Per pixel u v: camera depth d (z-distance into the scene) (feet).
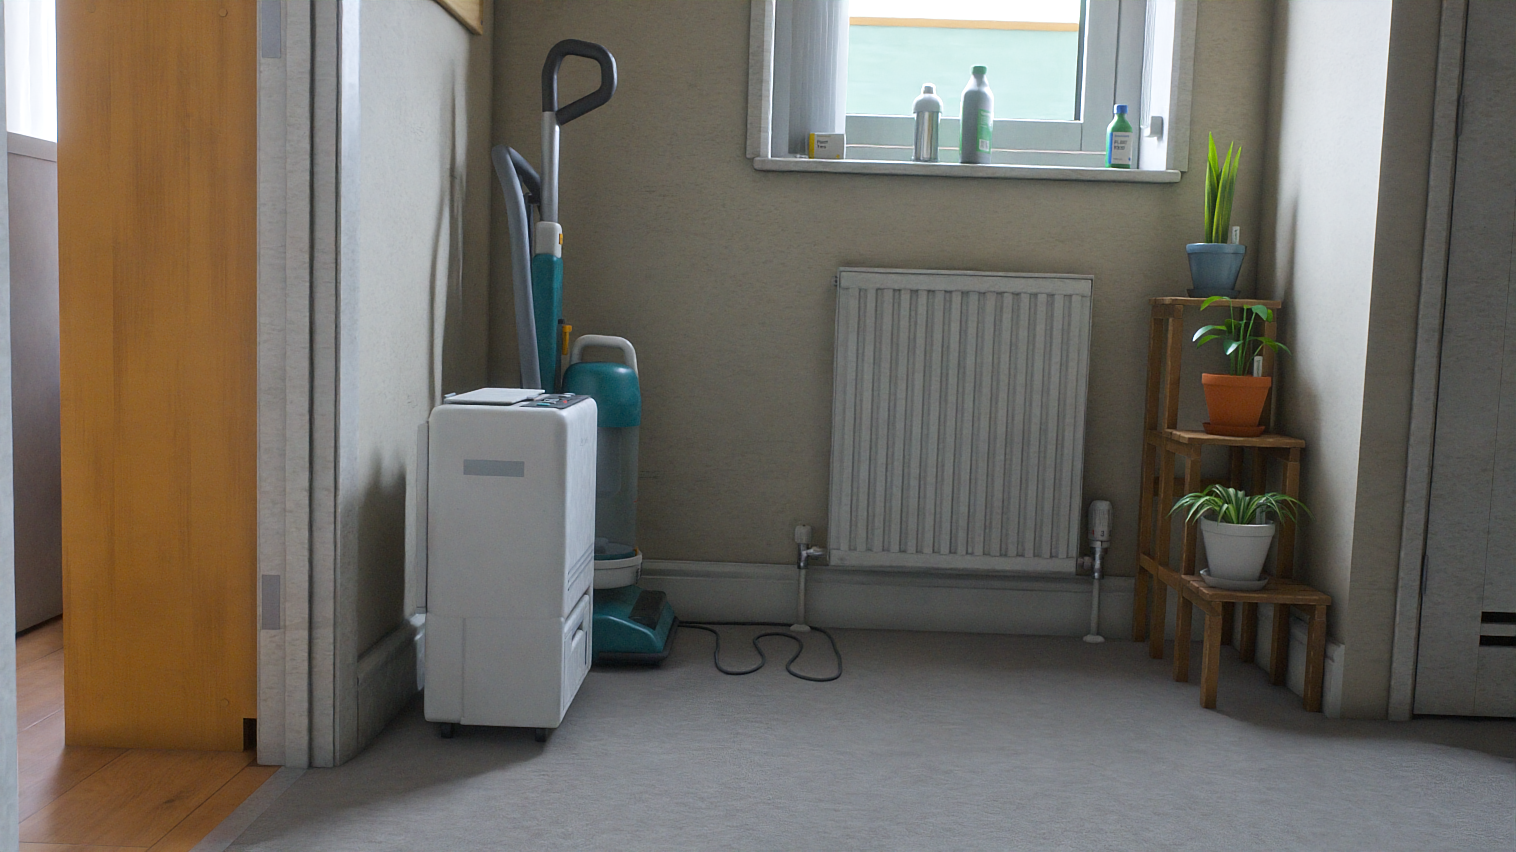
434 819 5.569
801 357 9.081
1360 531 7.344
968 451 8.815
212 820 5.482
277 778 5.961
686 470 9.162
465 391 8.480
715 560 9.213
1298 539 8.110
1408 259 7.210
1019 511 8.858
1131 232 8.970
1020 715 7.294
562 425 6.359
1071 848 5.486
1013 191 8.959
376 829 5.445
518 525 6.388
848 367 8.780
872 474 8.859
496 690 6.462
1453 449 7.302
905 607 9.160
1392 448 7.301
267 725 6.124
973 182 8.958
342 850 5.228
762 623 9.162
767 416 9.120
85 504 6.214
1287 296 8.422
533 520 6.385
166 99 6.044
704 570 9.163
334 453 6.011
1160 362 8.867
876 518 8.865
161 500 6.207
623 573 8.219
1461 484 7.318
